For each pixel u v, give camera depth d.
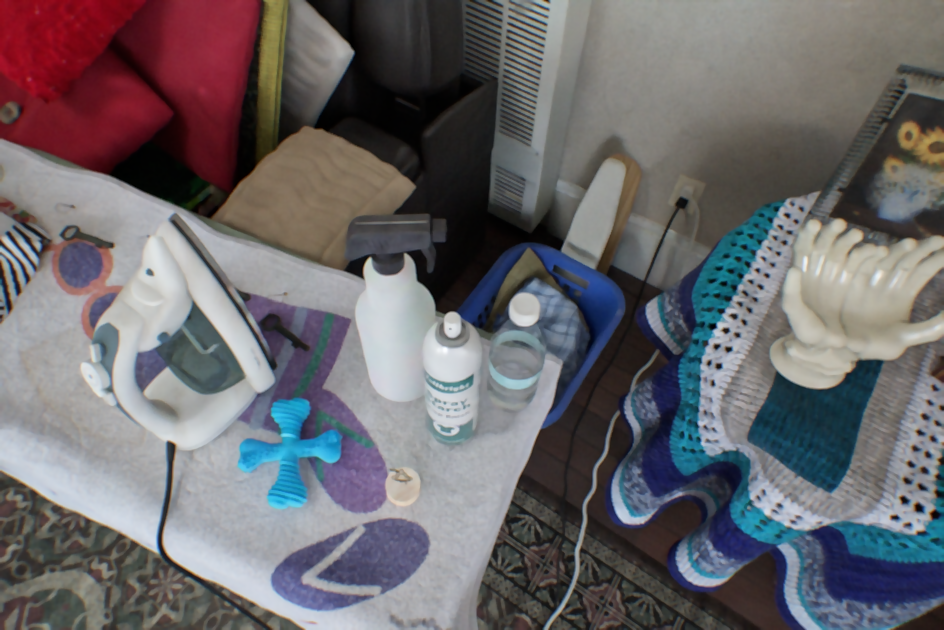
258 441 0.775
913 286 0.921
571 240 1.819
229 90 1.174
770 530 1.055
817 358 0.974
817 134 1.415
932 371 1.037
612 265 2.066
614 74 1.589
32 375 0.839
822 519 0.989
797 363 0.988
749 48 1.365
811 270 0.942
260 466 0.782
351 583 0.708
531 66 1.543
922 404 1.006
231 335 0.715
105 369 0.647
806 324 0.911
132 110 1.167
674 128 1.602
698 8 1.366
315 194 1.179
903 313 0.925
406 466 0.785
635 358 1.890
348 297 0.910
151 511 0.746
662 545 1.617
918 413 0.998
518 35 1.534
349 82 1.426
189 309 0.673
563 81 1.582
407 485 0.757
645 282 1.889
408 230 0.594
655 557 1.601
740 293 1.095
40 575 1.550
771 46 1.338
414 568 0.724
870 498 0.922
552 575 1.567
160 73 1.210
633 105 1.621
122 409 0.700
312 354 0.862
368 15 1.277
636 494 1.350
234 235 0.968
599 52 1.570
